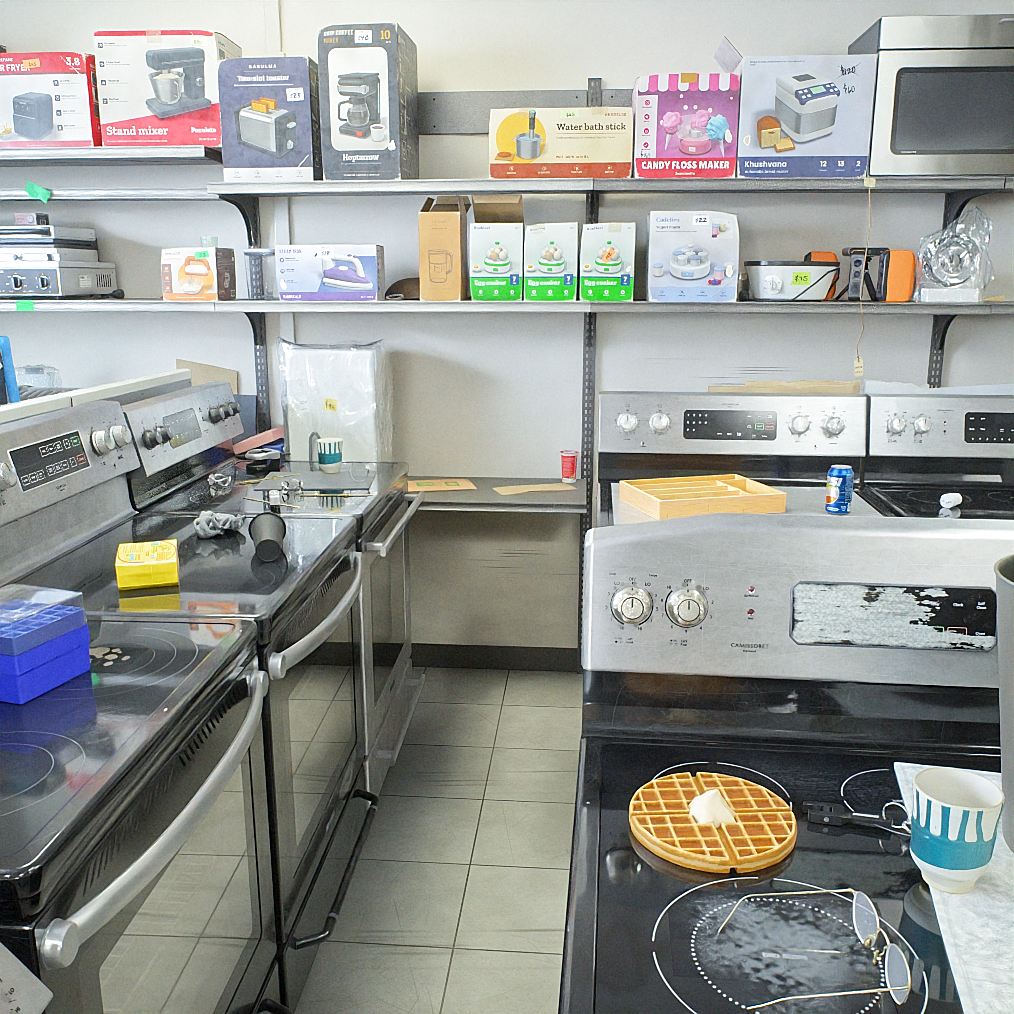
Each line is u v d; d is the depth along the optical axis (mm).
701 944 857
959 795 954
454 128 3351
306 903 2014
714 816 1022
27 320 3650
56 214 3548
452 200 3248
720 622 1197
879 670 1178
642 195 3364
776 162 2902
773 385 2843
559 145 2964
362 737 2554
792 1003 786
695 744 1227
